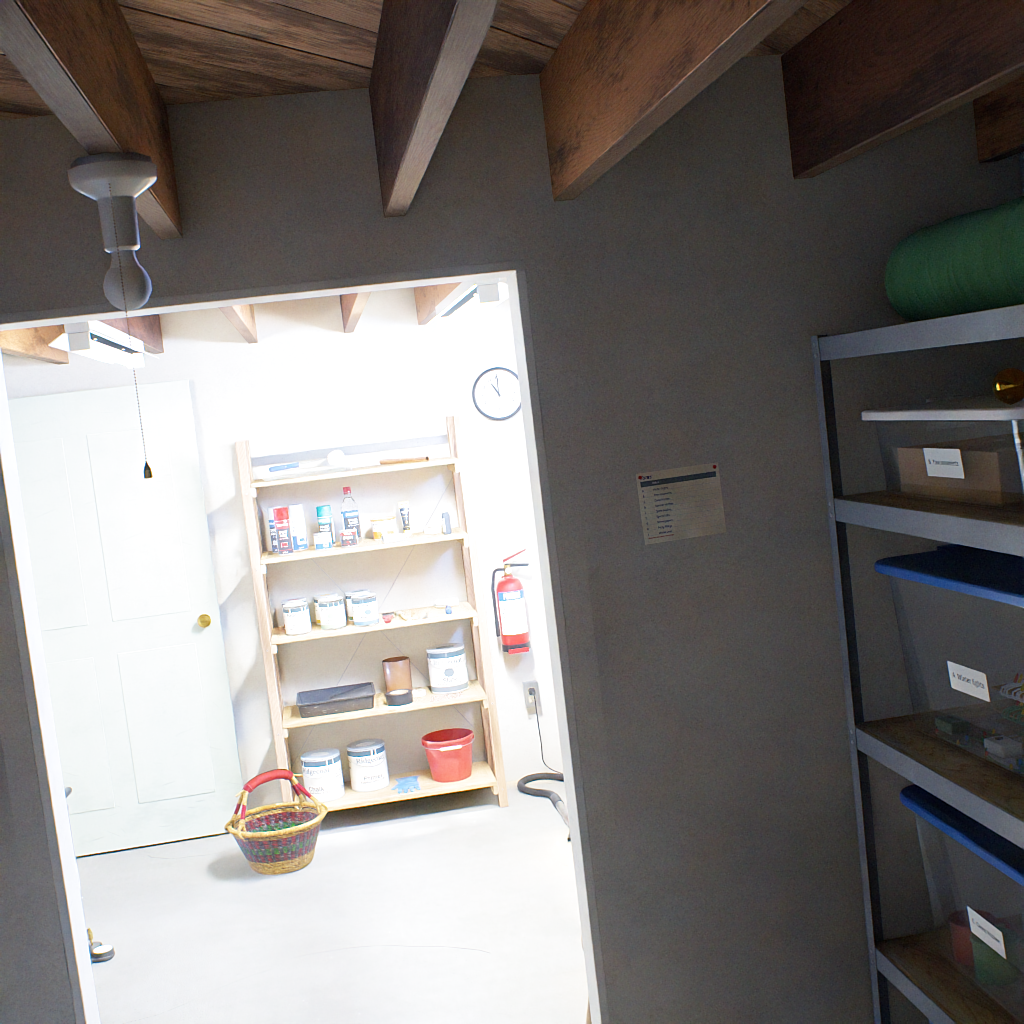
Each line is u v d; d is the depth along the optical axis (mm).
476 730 6080
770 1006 2757
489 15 1281
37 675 2532
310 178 2516
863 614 2732
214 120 2483
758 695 2710
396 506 5979
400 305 5926
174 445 5672
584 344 2612
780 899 2745
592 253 2603
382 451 5954
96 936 4773
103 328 4007
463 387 5989
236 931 4676
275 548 5775
